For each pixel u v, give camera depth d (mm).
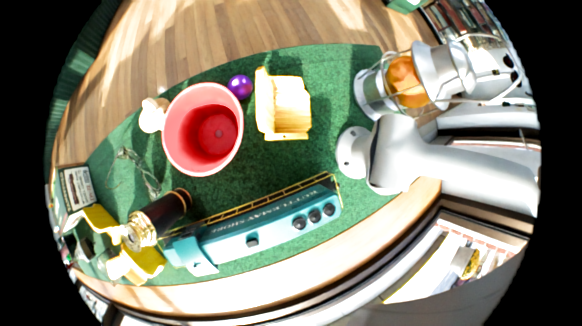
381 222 339
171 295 224
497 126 434
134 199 201
